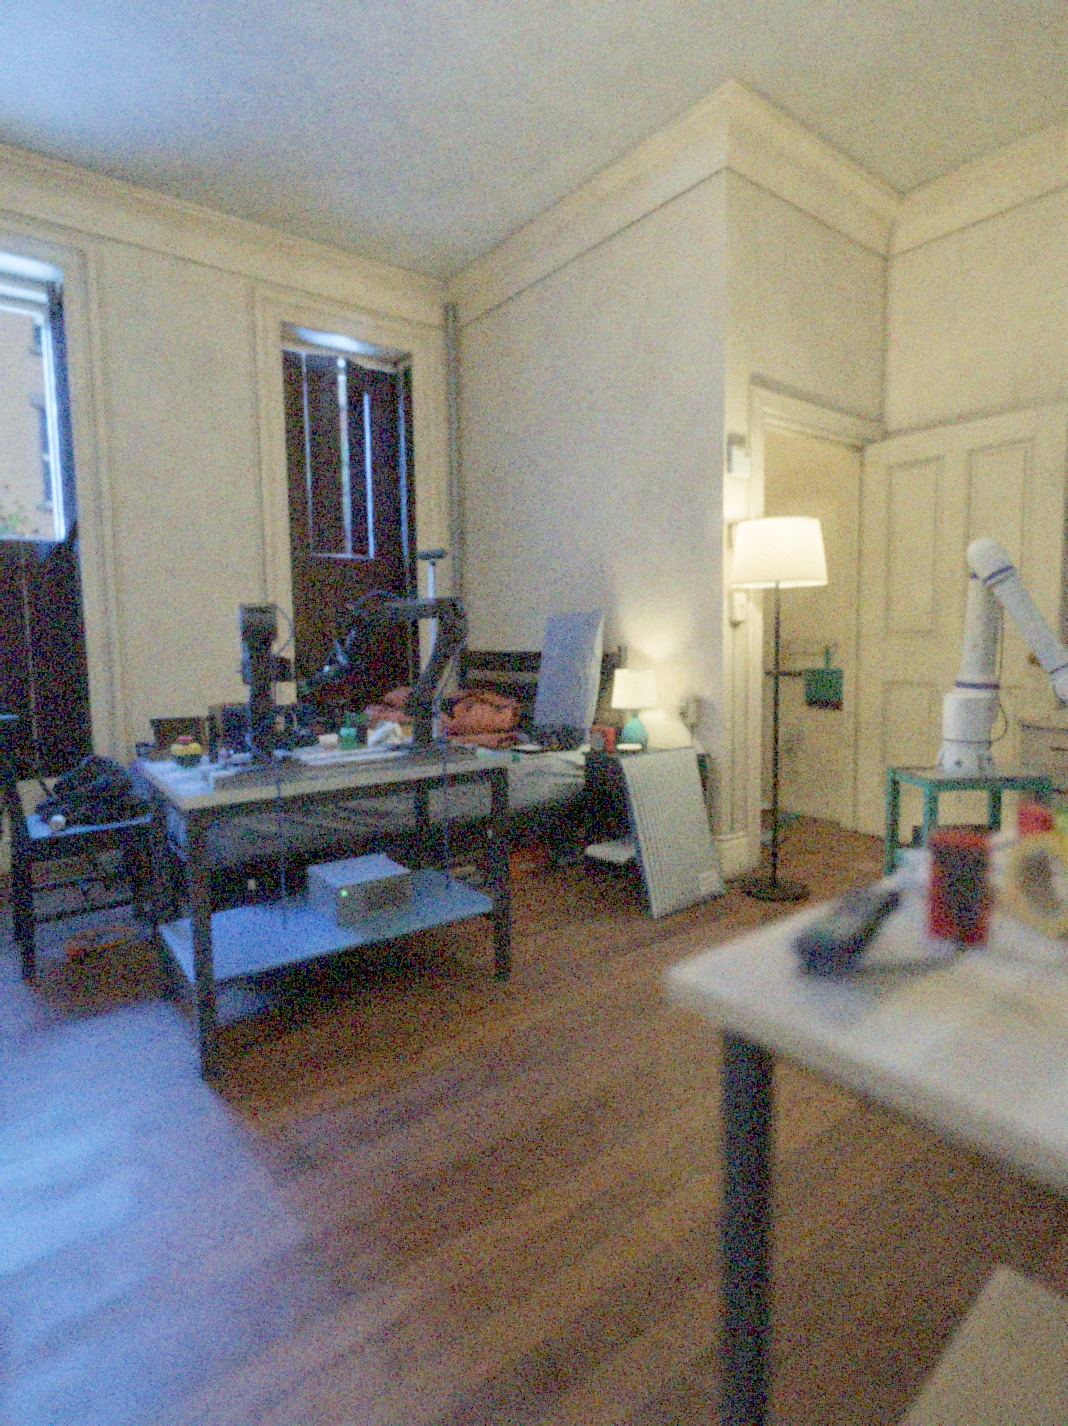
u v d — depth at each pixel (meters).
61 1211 1.464
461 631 2.200
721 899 3.117
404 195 3.634
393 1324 1.212
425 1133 1.678
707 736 3.394
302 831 2.752
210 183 3.514
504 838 2.375
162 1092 1.845
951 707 2.839
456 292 4.565
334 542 4.529
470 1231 1.399
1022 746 2.957
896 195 3.665
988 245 3.550
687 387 3.356
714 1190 1.493
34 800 3.709
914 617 3.753
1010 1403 0.976
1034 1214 1.419
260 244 3.954
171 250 3.756
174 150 3.274
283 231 3.938
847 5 2.569
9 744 3.123
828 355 3.653
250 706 1.961
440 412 4.752
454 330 4.684
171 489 3.834
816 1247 1.351
